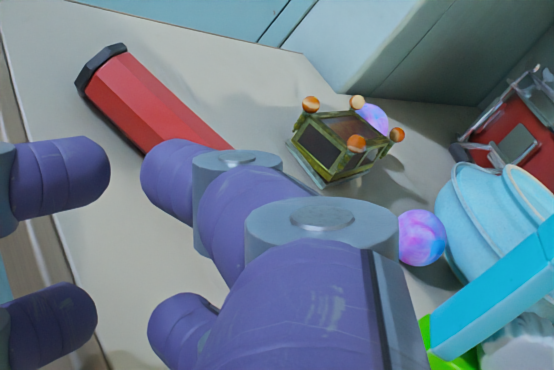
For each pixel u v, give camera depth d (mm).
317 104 309
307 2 517
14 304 106
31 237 153
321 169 302
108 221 181
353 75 470
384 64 493
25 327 100
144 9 694
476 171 346
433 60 569
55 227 164
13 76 211
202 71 334
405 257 273
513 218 288
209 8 610
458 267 287
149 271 173
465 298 160
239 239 67
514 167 338
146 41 318
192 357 97
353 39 478
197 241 93
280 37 528
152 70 294
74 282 149
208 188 89
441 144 537
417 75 570
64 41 259
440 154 506
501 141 465
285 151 315
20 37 236
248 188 80
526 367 149
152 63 301
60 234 162
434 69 592
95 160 115
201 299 119
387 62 494
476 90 784
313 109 308
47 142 111
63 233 162
